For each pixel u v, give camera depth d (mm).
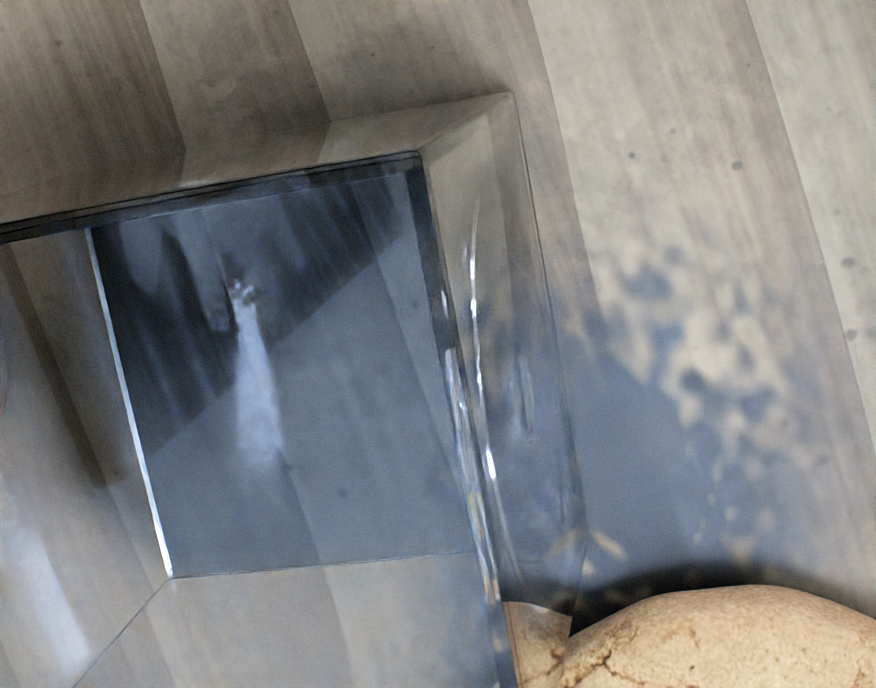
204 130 226
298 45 219
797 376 218
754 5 204
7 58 229
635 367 223
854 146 207
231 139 225
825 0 202
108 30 225
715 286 217
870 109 205
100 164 231
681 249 216
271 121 223
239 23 220
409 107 219
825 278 213
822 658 210
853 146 207
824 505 222
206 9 221
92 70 227
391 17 215
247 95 223
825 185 209
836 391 217
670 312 219
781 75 206
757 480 223
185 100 225
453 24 214
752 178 211
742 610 215
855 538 223
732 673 211
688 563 229
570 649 225
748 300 216
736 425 222
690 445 224
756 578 227
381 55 217
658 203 215
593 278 220
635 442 225
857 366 215
